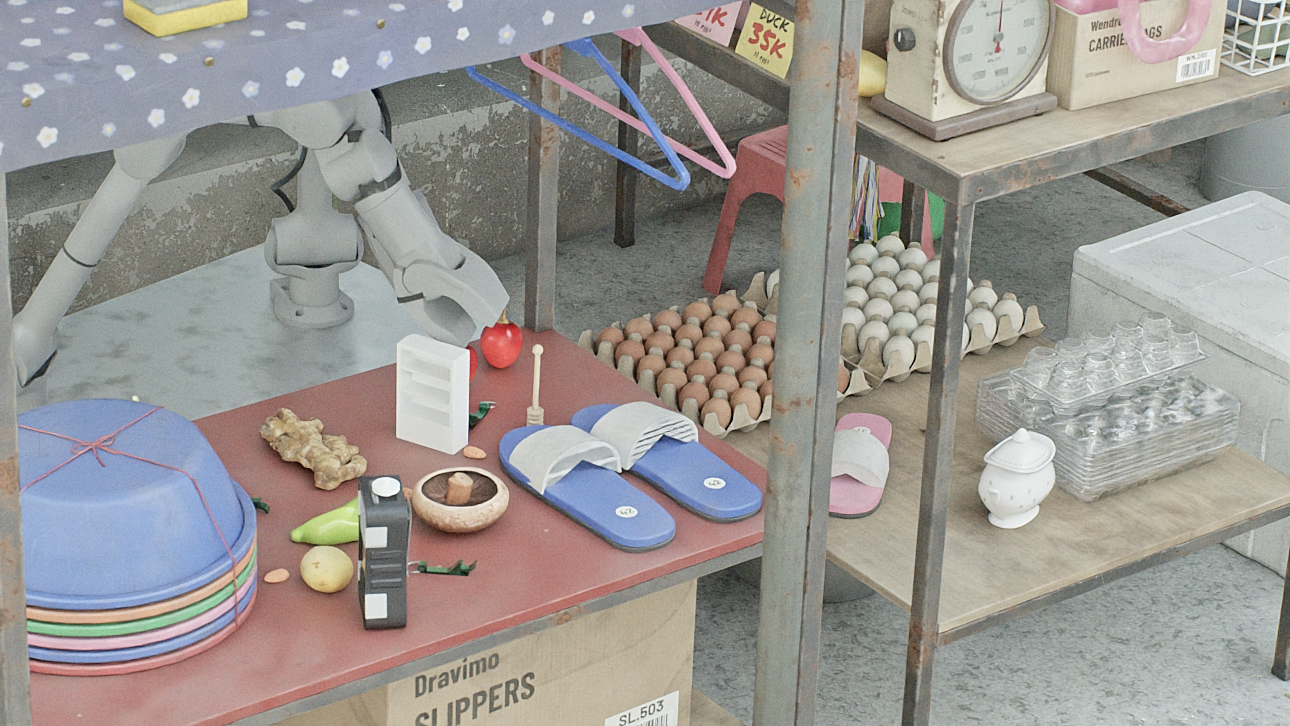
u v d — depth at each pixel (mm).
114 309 4611
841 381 4675
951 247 3961
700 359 4677
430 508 3875
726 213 5638
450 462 4057
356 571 3825
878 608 4815
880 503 4462
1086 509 4472
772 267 5793
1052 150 3992
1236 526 4485
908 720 4252
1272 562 4943
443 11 3367
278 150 5429
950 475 4105
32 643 3597
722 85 5933
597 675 4034
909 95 4011
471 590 3798
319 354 4517
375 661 3662
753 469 4072
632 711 4096
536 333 4368
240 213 5421
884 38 4180
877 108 4055
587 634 3997
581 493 3964
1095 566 4342
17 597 3341
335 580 3761
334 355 4516
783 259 3670
